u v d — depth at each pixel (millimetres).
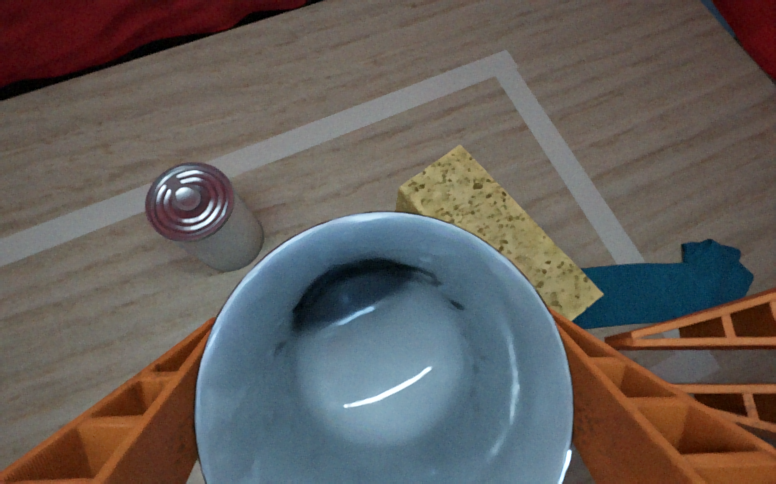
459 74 527
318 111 501
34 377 393
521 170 486
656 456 62
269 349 112
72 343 404
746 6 545
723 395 111
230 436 90
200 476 373
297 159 479
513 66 534
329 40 536
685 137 510
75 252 433
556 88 526
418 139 494
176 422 78
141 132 482
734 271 439
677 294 441
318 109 502
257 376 105
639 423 66
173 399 77
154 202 344
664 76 539
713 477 59
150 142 478
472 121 505
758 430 106
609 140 504
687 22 571
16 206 447
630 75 537
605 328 430
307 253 96
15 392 389
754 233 472
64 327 409
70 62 493
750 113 525
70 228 441
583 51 547
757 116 524
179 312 418
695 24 570
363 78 519
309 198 464
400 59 531
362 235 97
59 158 467
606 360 84
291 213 457
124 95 497
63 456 66
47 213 446
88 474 71
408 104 509
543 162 491
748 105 529
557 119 511
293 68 520
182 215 341
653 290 442
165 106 494
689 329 124
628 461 69
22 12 424
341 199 465
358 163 480
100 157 470
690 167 496
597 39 554
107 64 564
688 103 527
